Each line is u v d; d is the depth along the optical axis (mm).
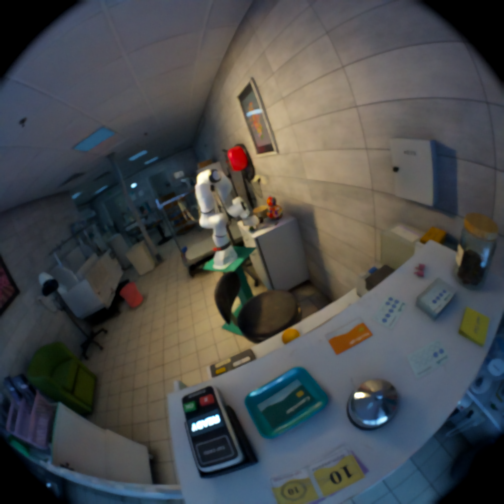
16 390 338
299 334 699
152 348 1993
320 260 1710
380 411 177
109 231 7384
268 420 259
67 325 2146
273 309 1030
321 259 1684
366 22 257
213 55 1240
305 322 762
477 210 330
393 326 320
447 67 156
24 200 1596
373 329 338
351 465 147
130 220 6473
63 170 2013
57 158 1506
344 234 1212
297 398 279
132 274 4177
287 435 230
